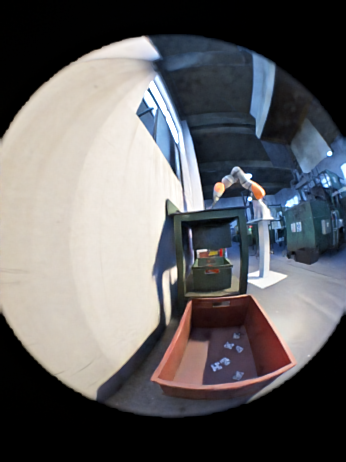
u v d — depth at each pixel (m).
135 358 0.209
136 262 0.401
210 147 5.606
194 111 3.134
